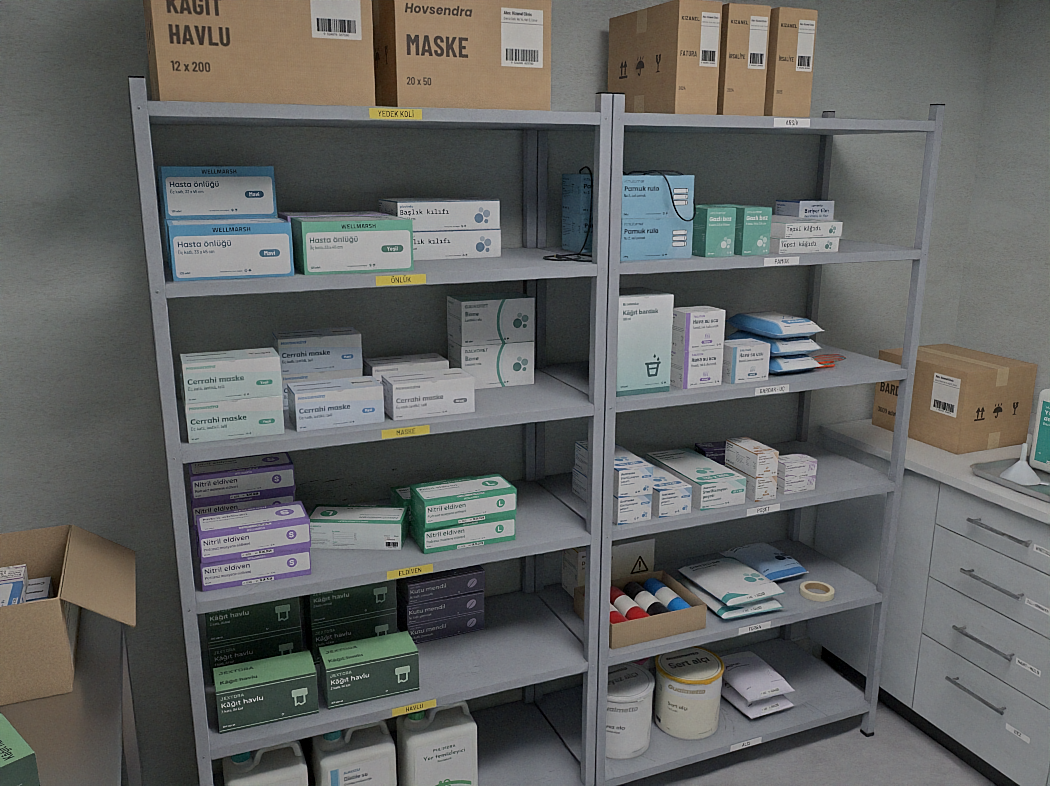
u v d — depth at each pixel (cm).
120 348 217.5
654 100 223.3
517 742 264.4
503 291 252.9
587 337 266.8
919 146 298.8
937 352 299.0
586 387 235.4
